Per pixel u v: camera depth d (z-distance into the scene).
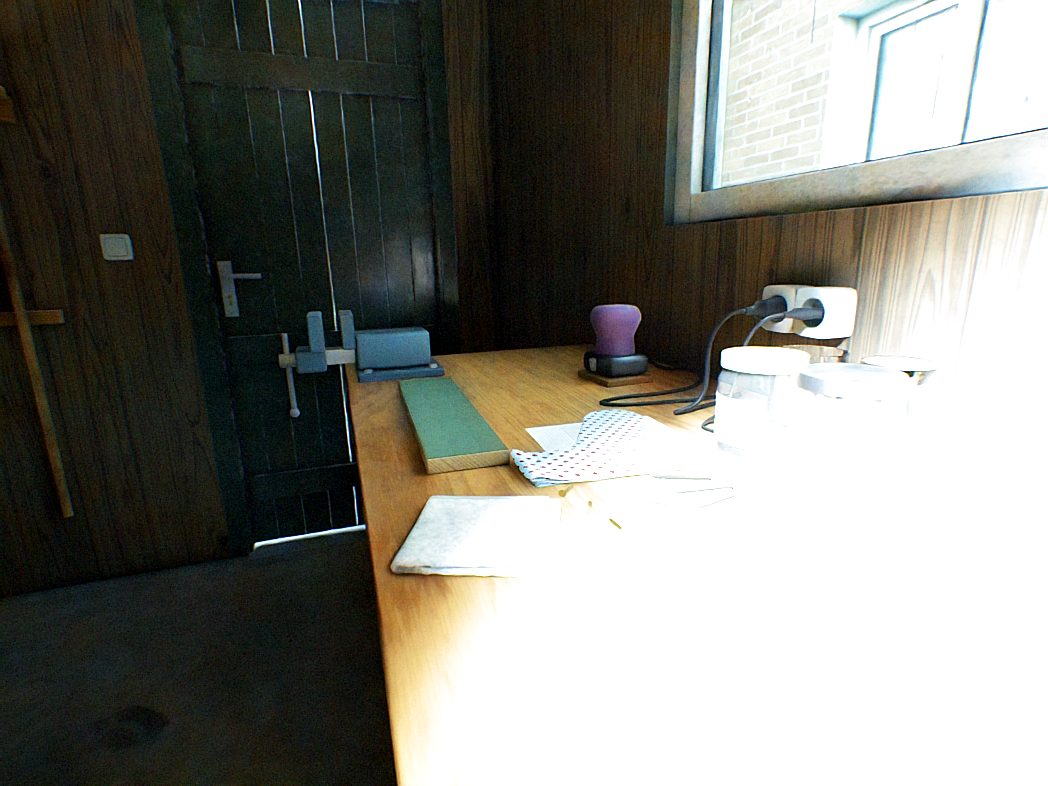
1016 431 0.365
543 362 1.202
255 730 1.380
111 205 1.800
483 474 0.597
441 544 0.435
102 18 1.691
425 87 2.026
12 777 1.277
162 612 1.851
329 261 2.096
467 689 0.303
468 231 2.174
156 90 1.770
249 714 1.428
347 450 2.280
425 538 0.445
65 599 1.938
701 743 0.248
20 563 1.951
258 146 1.940
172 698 1.488
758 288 0.888
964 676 0.304
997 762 0.255
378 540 0.463
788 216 0.816
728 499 0.524
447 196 2.119
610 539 0.456
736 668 0.291
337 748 1.323
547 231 1.714
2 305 1.771
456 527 0.462
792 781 0.230
